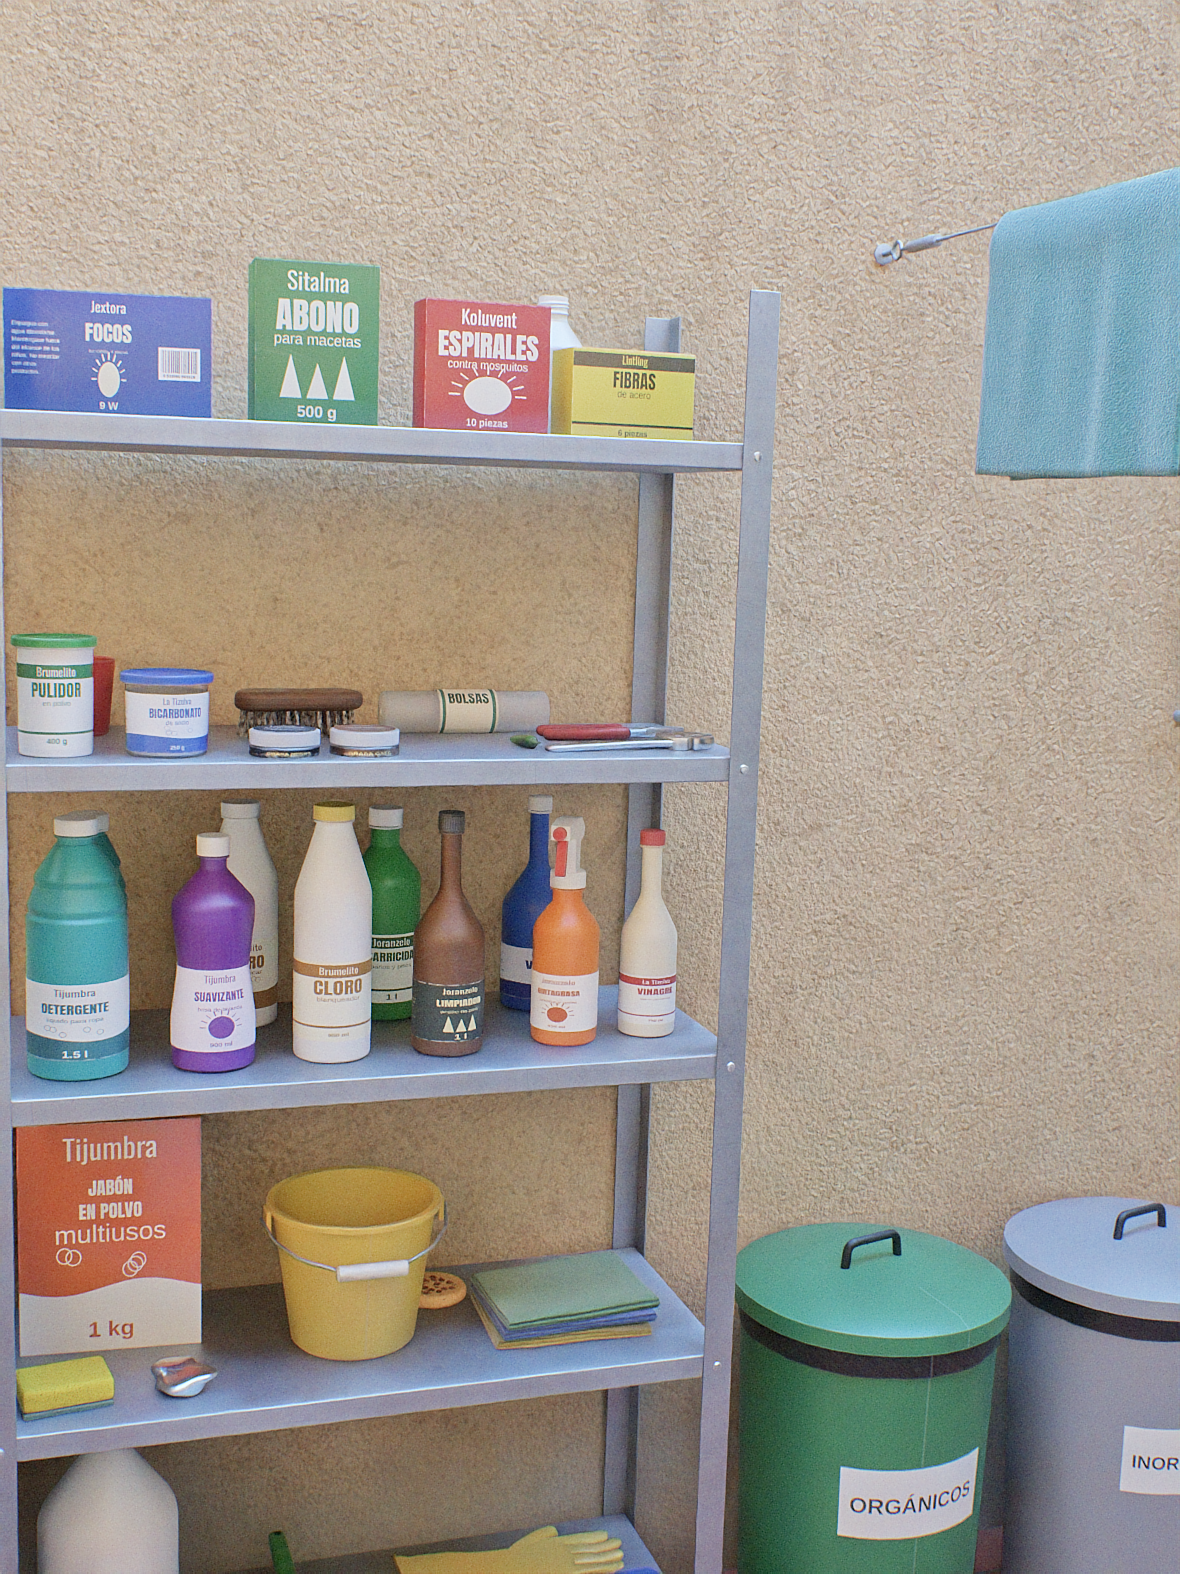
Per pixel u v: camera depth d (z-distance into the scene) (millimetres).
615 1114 2433
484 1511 2462
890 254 2342
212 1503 2340
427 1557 2359
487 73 2175
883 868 2502
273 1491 2364
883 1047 2545
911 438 2418
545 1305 2170
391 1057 2038
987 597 2488
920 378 2409
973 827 2536
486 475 2248
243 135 2101
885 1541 2247
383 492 2212
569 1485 2496
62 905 1889
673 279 2284
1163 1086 2702
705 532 2348
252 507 2167
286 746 1904
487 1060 2038
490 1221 2401
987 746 2523
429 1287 2269
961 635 2485
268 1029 2131
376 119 2144
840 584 2418
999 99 2383
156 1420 1949
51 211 2050
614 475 2299
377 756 1936
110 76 2047
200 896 1936
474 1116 2371
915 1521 2248
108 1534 2031
